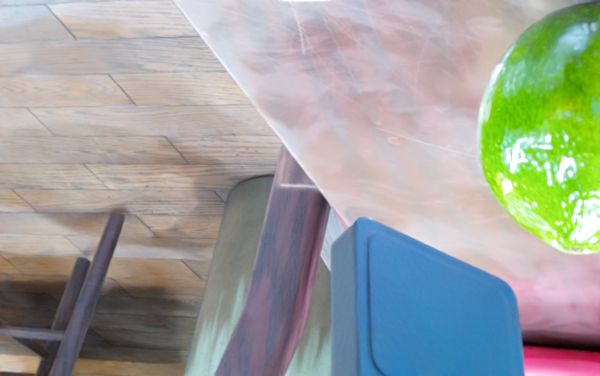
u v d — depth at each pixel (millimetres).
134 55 1892
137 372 2988
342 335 159
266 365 1220
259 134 2019
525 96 368
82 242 2452
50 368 2385
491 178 380
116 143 2116
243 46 446
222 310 2054
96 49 1895
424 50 431
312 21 428
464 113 458
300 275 1246
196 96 1957
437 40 425
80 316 2233
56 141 2144
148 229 2360
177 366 2913
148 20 1812
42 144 2160
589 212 366
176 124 2035
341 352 157
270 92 468
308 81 458
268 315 1236
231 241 2101
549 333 598
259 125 1997
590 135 360
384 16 419
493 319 169
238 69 459
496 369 165
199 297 2575
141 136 2084
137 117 2037
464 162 486
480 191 501
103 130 2088
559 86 364
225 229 2127
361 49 436
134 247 2433
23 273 2623
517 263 546
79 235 2431
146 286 2573
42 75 1980
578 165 362
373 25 424
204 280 2505
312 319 2026
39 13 1842
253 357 1224
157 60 1893
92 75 1956
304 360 2004
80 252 2491
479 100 450
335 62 445
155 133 2069
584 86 362
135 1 1780
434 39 425
